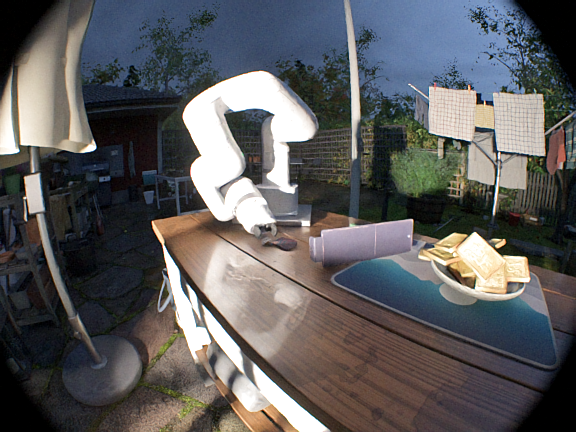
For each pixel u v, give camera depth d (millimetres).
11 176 656
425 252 331
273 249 456
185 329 722
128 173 5414
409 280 313
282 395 232
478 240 239
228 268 374
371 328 225
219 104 426
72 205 1793
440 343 180
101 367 698
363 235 378
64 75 415
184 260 395
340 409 130
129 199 5382
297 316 255
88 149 593
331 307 270
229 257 416
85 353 744
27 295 807
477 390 109
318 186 7630
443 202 3133
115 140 4942
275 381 180
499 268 197
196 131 422
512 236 2495
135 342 1011
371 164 6926
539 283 219
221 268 373
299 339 217
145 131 5464
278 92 420
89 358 723
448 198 5622
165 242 484
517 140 1001
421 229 3030
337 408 132
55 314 907
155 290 1590
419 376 147
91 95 4025
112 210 4436
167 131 5951
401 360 172
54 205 1588
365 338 211
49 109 386
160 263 2059
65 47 376
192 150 6586
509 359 123
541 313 157
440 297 258
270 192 635
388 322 231
